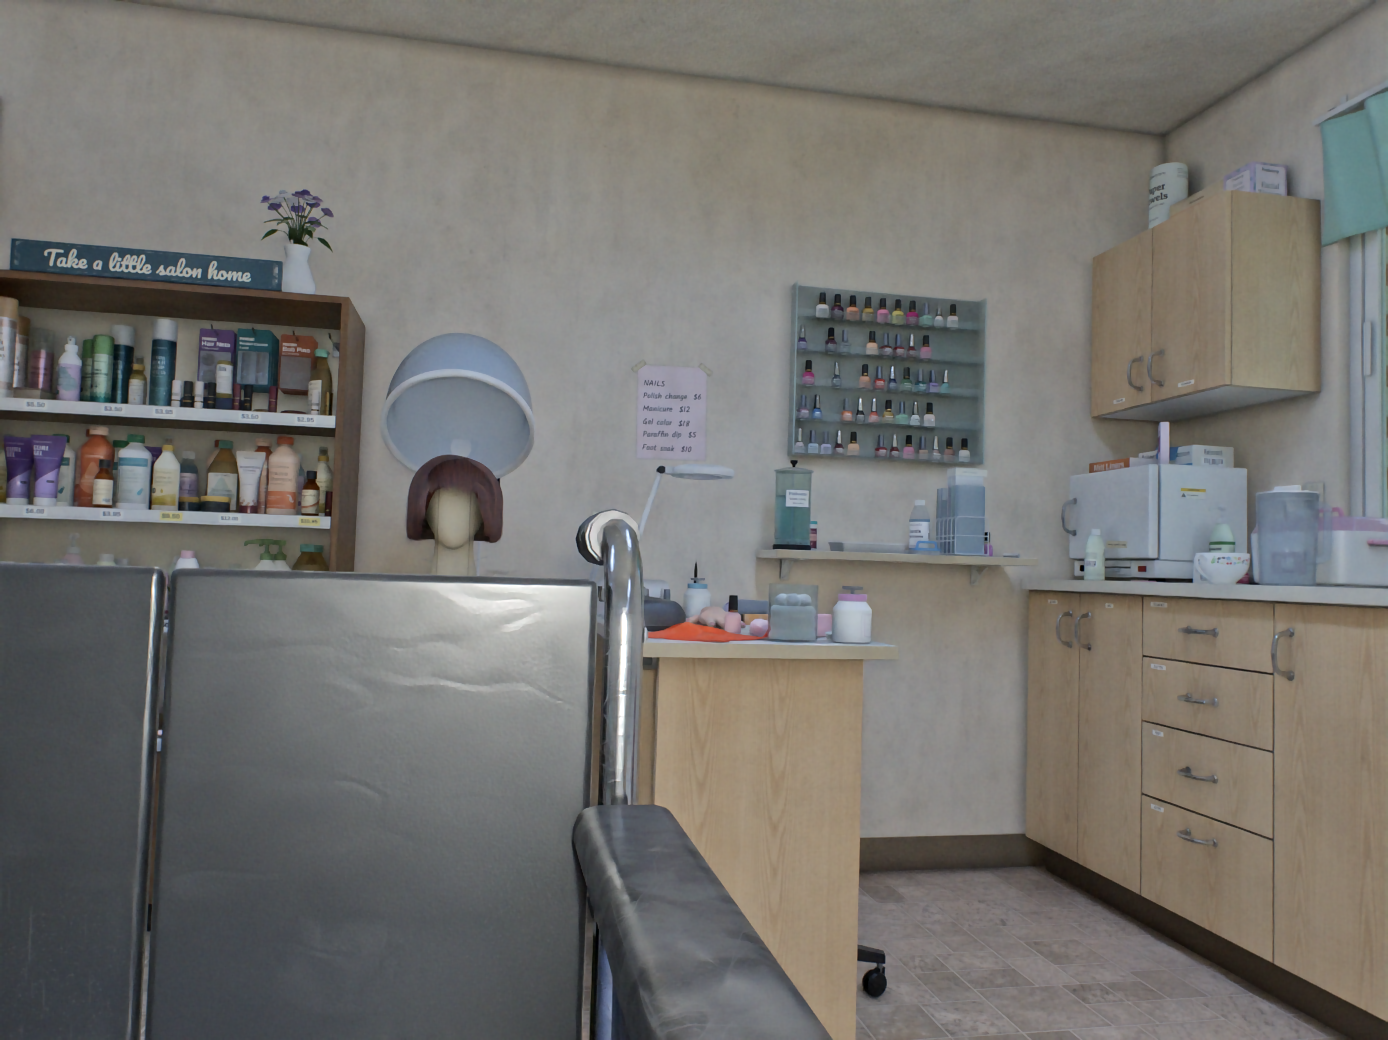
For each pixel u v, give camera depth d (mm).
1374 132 2425
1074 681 2852
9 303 2369
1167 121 3217
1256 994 2191
